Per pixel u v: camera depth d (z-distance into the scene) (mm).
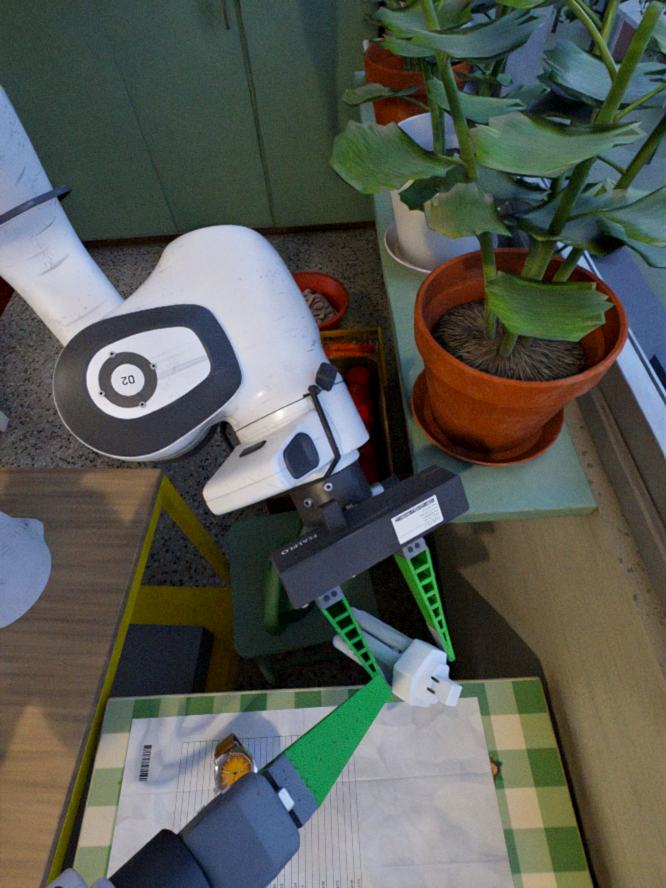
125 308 288
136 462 1713
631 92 247
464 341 423
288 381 301
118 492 727
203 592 1282
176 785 526
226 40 1761
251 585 992
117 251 2464
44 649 603
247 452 291
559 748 573
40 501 726
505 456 475
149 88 1878
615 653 434
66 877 202
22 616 629
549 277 439
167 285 292
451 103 291
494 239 654
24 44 1737
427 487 283
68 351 272
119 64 1810
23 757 538
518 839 485
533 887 464
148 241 2475
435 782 514
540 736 533
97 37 1728
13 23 1687
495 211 279
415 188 368
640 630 394
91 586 646
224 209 2306
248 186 2217
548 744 528
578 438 494
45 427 1828
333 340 1851
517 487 460
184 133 2018
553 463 473
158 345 270
